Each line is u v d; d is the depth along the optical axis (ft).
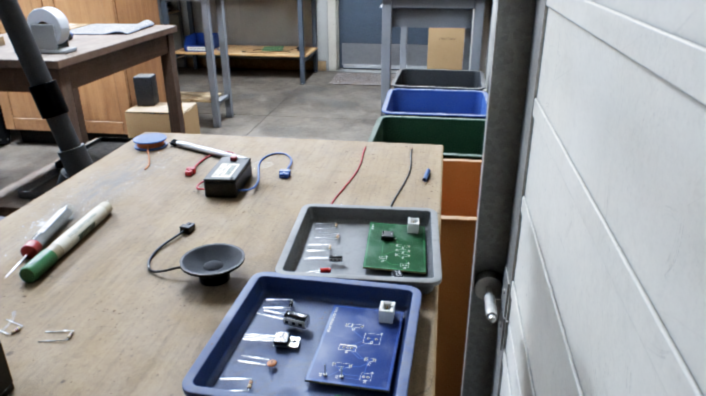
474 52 8.094
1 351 1.076
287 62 17.401
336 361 1.154
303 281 1.384
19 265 1.551
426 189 2.019
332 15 16.640
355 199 1.942
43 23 6.126
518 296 2.608
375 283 1.363
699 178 0.877
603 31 1.420
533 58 2.485
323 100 14.028
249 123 12.245
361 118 12.556
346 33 17.076
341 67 17.505
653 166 1.066
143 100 10.019
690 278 0.888
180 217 1.820
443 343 4.068
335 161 2.285
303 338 1.246
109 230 1.739
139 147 2.429
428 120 5.701
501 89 2.785
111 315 1.339
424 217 1.744
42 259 1.498
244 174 2.045
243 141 2.524
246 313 1.311
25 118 10.617
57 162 7.931
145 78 9.863
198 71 17.343
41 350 1.224
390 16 8.075
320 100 14.030
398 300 1.350
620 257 1.194
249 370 1.153
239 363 1.173
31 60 3.300
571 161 1.707
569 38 1.850
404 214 1.748
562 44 1.954
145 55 7.630
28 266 1.456
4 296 1.414
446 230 3.674
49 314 1.344
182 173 2.172
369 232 1.662
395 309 1.344
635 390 1.092
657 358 0.972
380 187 2.037
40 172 7.755
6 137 10.958
